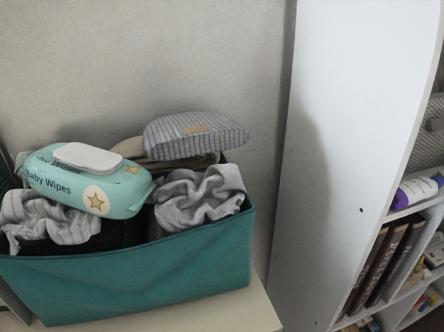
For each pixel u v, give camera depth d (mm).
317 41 426
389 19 281
